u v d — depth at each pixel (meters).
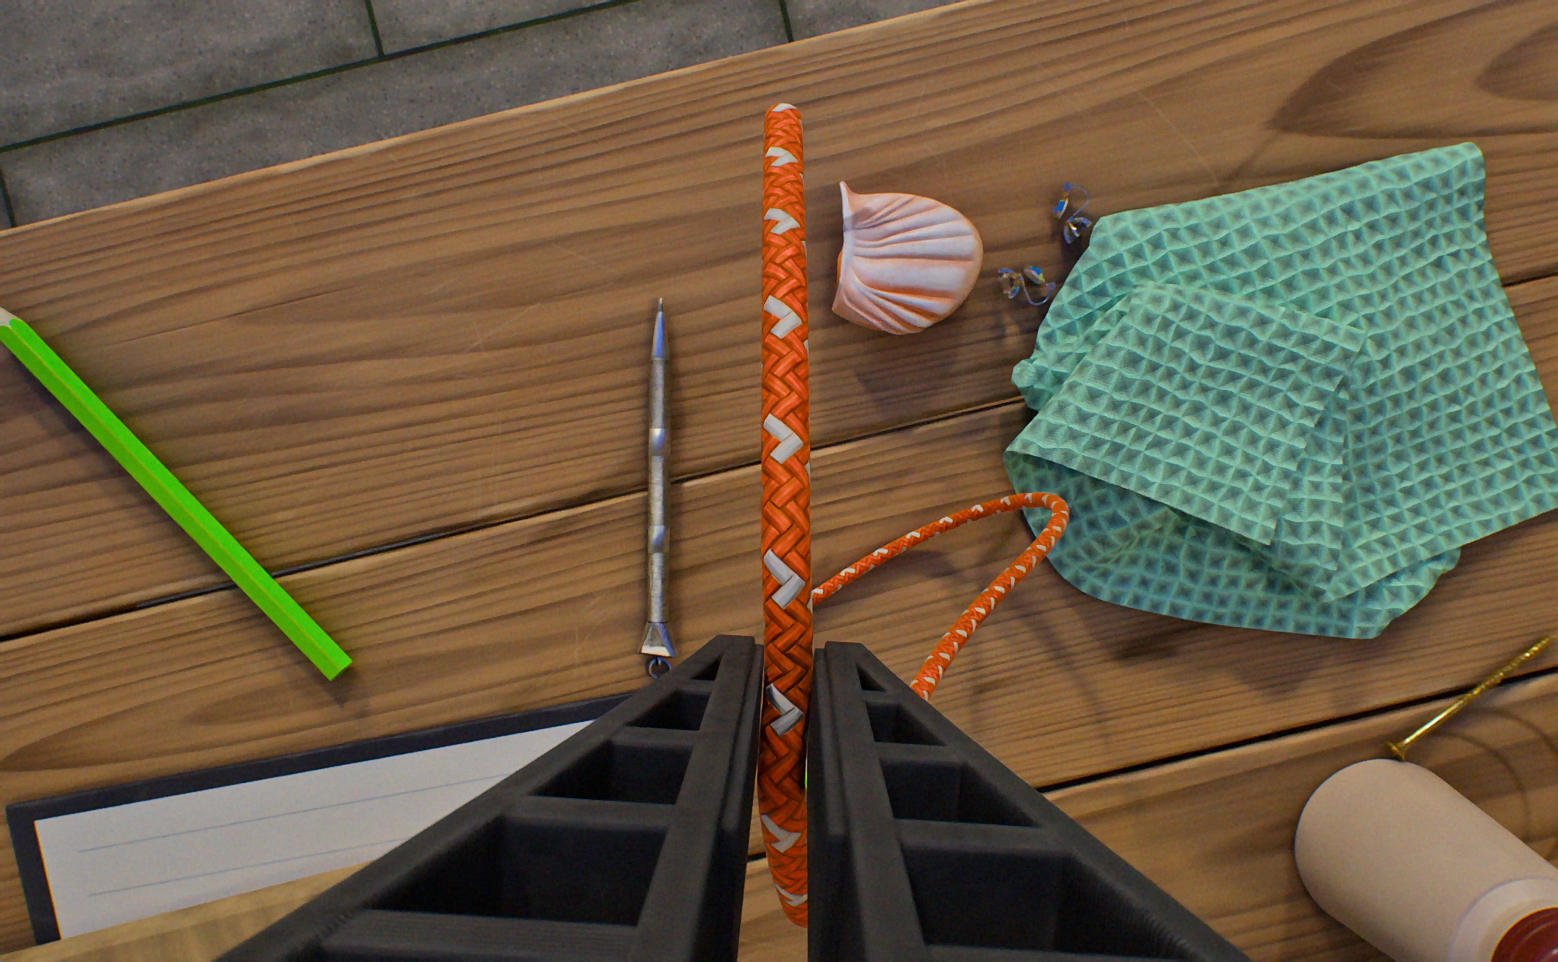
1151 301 0.353
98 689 0.392
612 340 0.386
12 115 1.259
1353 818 0.372
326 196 0.382
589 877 0.062
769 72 0.381
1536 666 0.396
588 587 0.391
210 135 1.262
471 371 0.386
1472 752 0.398
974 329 0.387
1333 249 0.366
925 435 0.389
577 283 0.385
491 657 0.392
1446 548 0.383
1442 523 0.385
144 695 0.392
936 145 0.383
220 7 1.254
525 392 0.387
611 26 1.259
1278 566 0.373
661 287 0.385
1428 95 0.384
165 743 0.393
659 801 0.078
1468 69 0.384
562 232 0.384
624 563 0.391
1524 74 0.384
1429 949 0.325
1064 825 0.065
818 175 0.384
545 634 0.392
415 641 0.392
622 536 0.390
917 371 0.388
